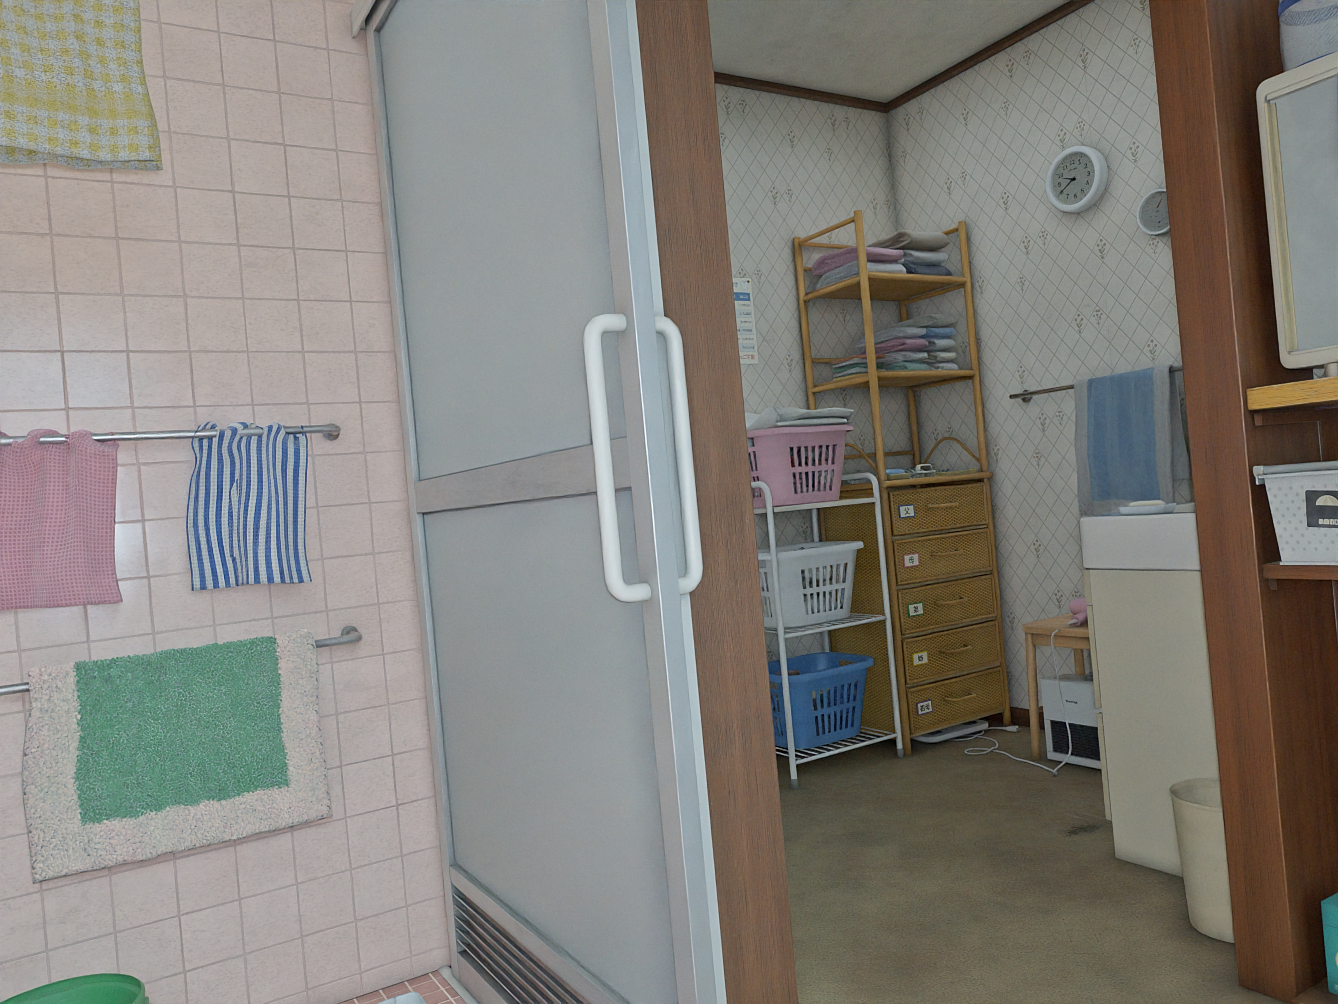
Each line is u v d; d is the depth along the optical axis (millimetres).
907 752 3228
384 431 1990
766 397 3430
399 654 1984
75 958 1673
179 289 1806
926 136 3641
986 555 3472
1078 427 3109
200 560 1766
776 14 2994
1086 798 2660
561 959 1478
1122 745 2206
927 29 3186
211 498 1785
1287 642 1619
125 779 1624
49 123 1289
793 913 2106
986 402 3501
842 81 3536
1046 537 3330
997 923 1973
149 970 1729
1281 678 1605
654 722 1176
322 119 1955
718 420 1269
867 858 2377
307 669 1780
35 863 1564
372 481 1973
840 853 2425
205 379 1821
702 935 1151
